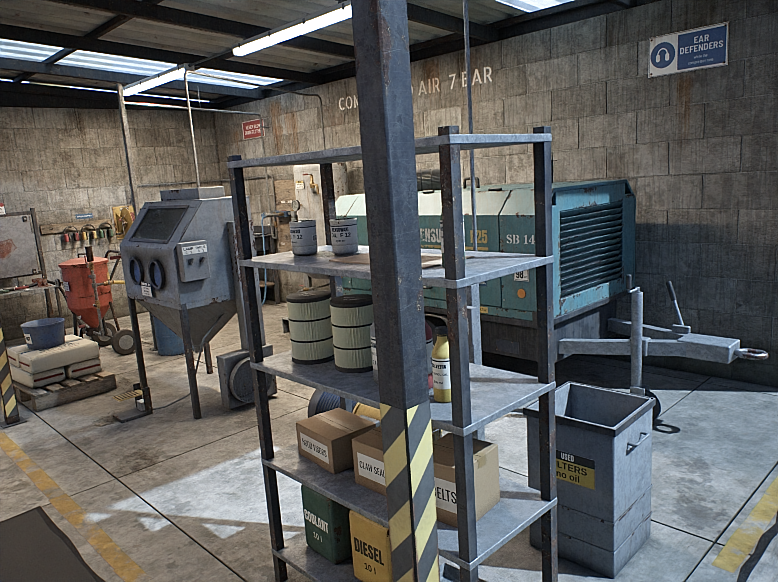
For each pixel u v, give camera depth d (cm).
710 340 346.6
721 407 377.6
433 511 136.5
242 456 356.3
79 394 476.1
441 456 182.5
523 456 332.3
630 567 236.1
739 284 407.2
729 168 398.9
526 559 245.3
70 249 731.7
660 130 425.4
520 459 329.1
